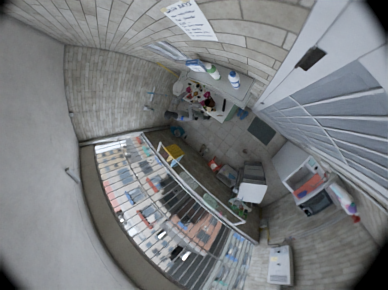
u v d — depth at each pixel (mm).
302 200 411
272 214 1009
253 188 980
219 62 421
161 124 2732
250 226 1037
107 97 1092
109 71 841
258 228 983
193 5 75
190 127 2577
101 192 783
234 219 1170
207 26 150
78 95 658
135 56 960
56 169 255
